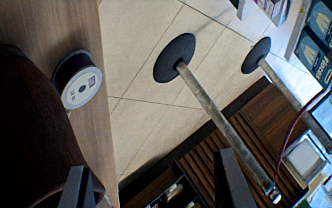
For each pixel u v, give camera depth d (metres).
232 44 3.246
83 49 0.636
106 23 2.155
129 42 2.379
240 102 3.960
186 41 2.708
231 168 0.122
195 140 3.770
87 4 0.584
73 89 0.622
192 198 3.320
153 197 3.501
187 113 3.467
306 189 3.525
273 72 3.563
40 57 0.585
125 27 2.275
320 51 2.117
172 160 3.677
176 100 3.195
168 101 3.120
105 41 2.236
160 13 2.405
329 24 1.992
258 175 2.423
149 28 2.423
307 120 3.379
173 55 2.694
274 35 3.688
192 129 3.743
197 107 3.526
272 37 3.685
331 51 2.051
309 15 2.085
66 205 0.115
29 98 0.476
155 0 2.303
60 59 0.615
